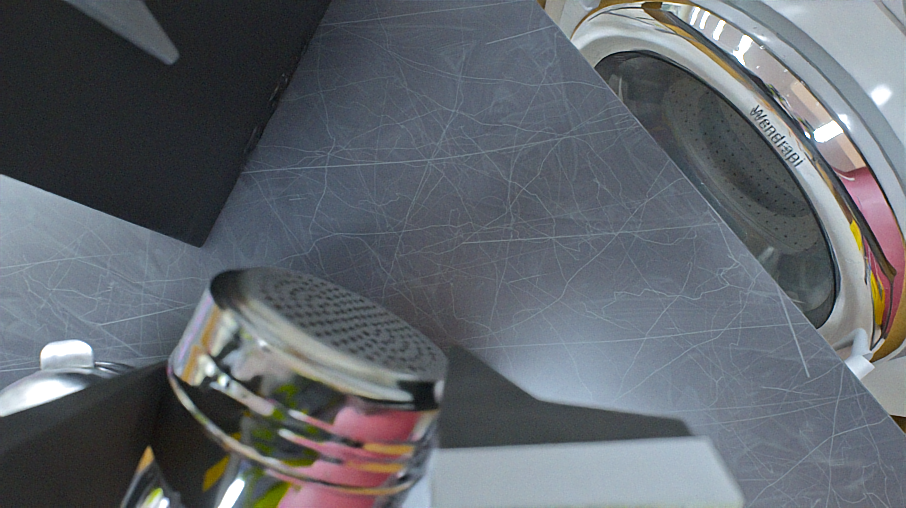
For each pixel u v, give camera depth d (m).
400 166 0.351
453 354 0.136
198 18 0.256
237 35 0.289
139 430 0.130
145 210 0.277
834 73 0.435
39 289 0.342
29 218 0.350
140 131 0.251
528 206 0.345
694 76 0.497
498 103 0.357
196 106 0.281
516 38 0.365
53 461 0.104
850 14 0.385
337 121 0.357
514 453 0.082
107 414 0.119
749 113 0.452
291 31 0.338
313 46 0.367
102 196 0.245
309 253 0.342
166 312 0.338
